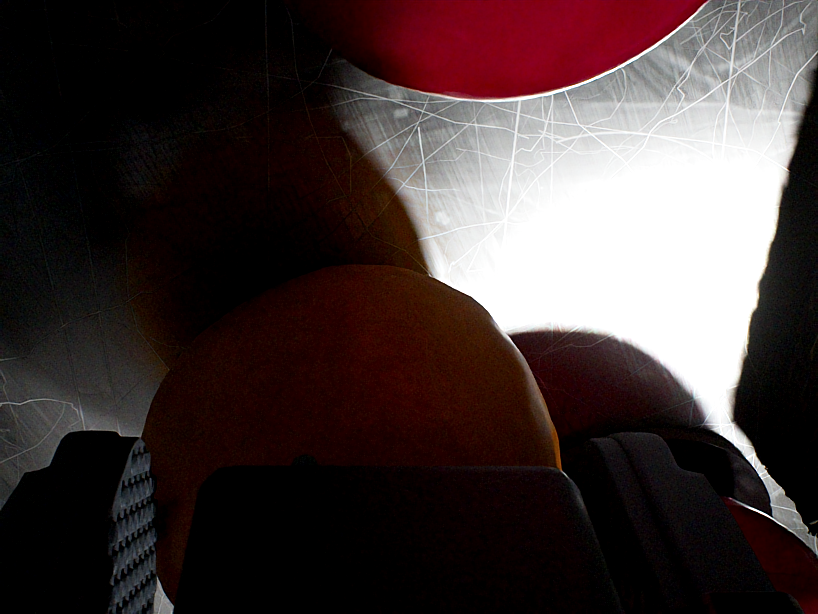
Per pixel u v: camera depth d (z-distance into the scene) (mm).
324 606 80
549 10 130
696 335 243
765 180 225
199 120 193
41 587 127
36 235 198
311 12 137
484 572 84
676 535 141
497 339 188
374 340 176
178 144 194
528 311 230
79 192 195
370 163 204
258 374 175
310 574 83
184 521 175
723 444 259
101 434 161
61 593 128
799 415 250
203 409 177
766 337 247
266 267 211
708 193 223
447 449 168
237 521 89
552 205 217
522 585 83
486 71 138
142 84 187
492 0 127
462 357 179
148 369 218
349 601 81
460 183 210
